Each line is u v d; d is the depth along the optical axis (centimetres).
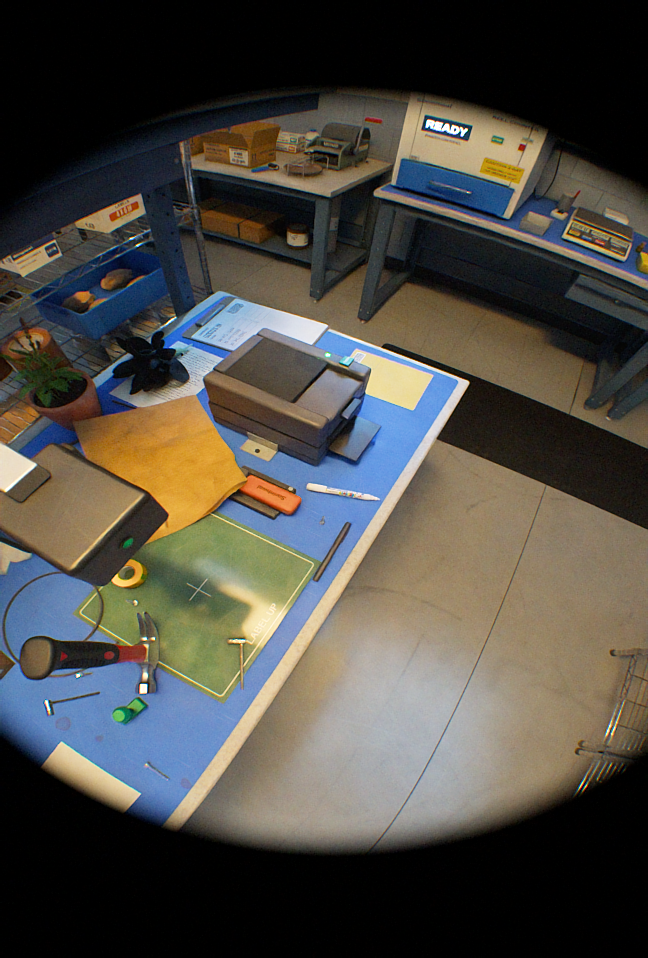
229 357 72.5
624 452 201.0
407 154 146.9
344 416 71.5
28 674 29.0
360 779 116.1
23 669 29.2
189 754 51.5
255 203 267.9
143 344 84.0
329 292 253.0
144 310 152.9
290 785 113.4
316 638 140.4
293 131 213.0
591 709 132.3
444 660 139.7
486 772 119.1
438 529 168.3
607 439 204.7
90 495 25.5
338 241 274.7
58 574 63.7
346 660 137.2
